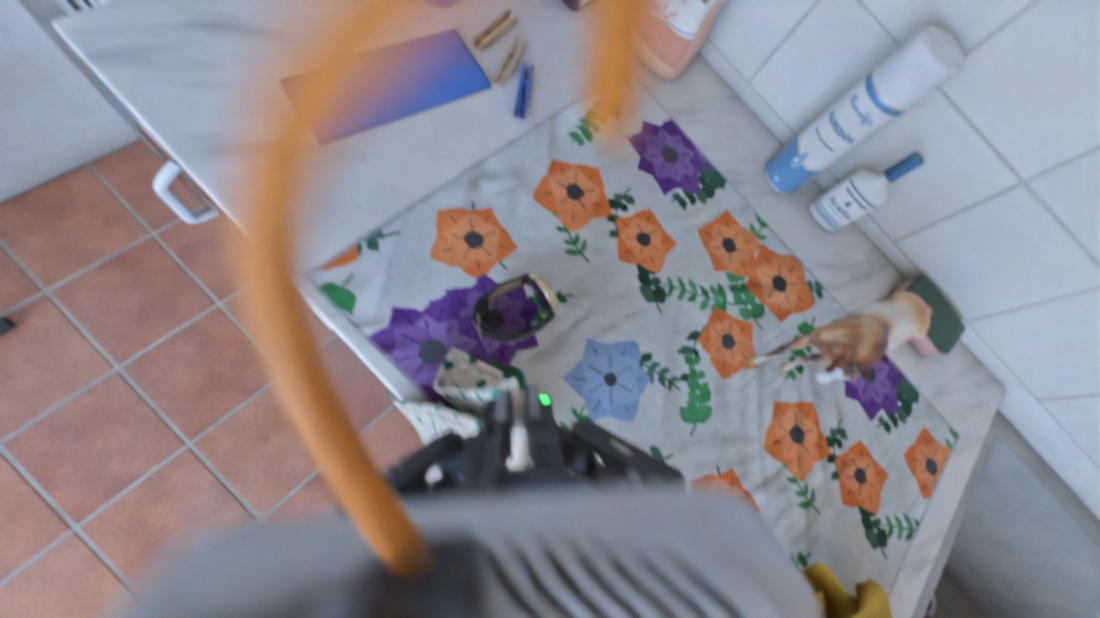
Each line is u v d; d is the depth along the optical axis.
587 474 0.201
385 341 0.415
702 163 0.589
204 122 0.419
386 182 0.456
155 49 0.423
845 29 0.514
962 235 0.565
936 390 0.608
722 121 0.622
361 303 0.417
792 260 0.591
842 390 0.559
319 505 1.111
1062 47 0.413
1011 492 0.709
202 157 0.410
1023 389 0.636
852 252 0.630
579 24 0.590
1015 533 0.756
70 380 1.032
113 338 1.076
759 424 0.510
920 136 0.529
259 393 1.137
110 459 1.016
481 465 0.169
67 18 0.407
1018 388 0.640
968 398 0.623
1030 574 0.791
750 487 0.486
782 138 0.644
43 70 0.951
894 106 0.467
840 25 0.514
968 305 0.614
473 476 0.163
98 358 1.058
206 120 0.420
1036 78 0.437
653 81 0.603
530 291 0.470
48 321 1.048
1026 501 0.701
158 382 1.080
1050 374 0.598
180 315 1.129
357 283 0.421
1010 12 0.421
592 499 0.064
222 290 1.171
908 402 0.586
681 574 0.054
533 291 0.458
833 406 0.548
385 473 0.175
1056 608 0.800
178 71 0.424
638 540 0.057
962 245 0.572
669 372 0.494
